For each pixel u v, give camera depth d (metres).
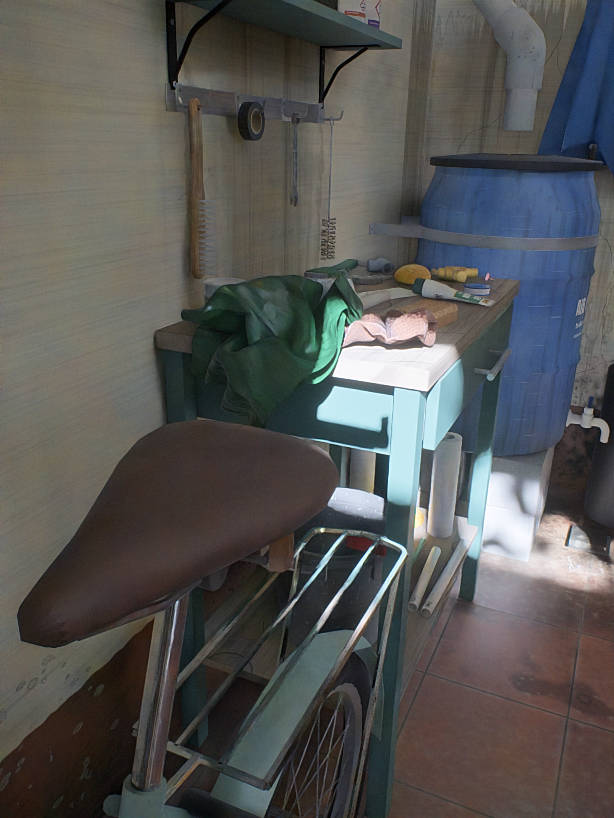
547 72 2.074
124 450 1.097
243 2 1.033
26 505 0.924
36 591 0.399
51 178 0.871
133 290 1.052
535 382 1.850
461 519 1.777
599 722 1.447
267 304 1.013
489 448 1.670
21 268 0.852
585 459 2.381
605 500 2.179
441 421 1.038
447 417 1.073
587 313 2.235
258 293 1.011
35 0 0.806
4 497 0.887
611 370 2.176
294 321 1.013
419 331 0.960
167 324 1.146
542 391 1.867
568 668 1.595
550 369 1.845
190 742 1.366
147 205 1.049
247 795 0.693
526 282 1.746
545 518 2.238
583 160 1.747
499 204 1.708
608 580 1.924
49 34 0.832
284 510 0.495
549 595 1.853
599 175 2.102
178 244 1.137
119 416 1.071
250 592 1.470
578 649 1.656
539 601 1.828
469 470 2.107
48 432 0.939
